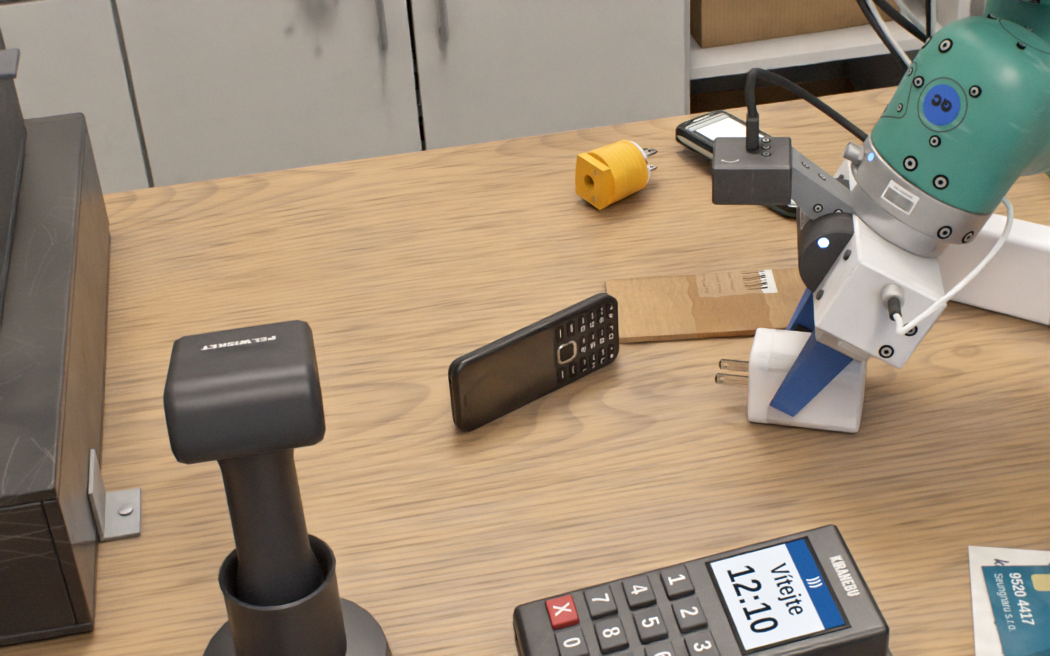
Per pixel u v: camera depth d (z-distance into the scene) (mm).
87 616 860
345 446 988
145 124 2216
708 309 1074
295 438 719
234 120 2234
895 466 943
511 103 2292
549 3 2220
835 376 927
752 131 902
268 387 714
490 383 983
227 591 787
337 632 810
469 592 879
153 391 1045
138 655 856
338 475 966
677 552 895
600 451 969
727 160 898
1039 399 985
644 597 805
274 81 2214
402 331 1083
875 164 881
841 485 932
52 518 822
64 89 2169
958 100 844
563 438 981
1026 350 1025
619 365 1038
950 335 1043
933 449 953
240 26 2163
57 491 817
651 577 819
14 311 944
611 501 932
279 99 2229
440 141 2305
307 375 718
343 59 2213
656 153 1258
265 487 751
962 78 843
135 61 2165
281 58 2197
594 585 823
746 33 2401
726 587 803
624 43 2271
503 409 999
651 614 795
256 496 752
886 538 894
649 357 1043
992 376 1006
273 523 763
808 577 799
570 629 801
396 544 914
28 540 827
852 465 945
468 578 888
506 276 1130
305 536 784
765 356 953
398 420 1005
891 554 884
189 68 2183
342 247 1173
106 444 1003
